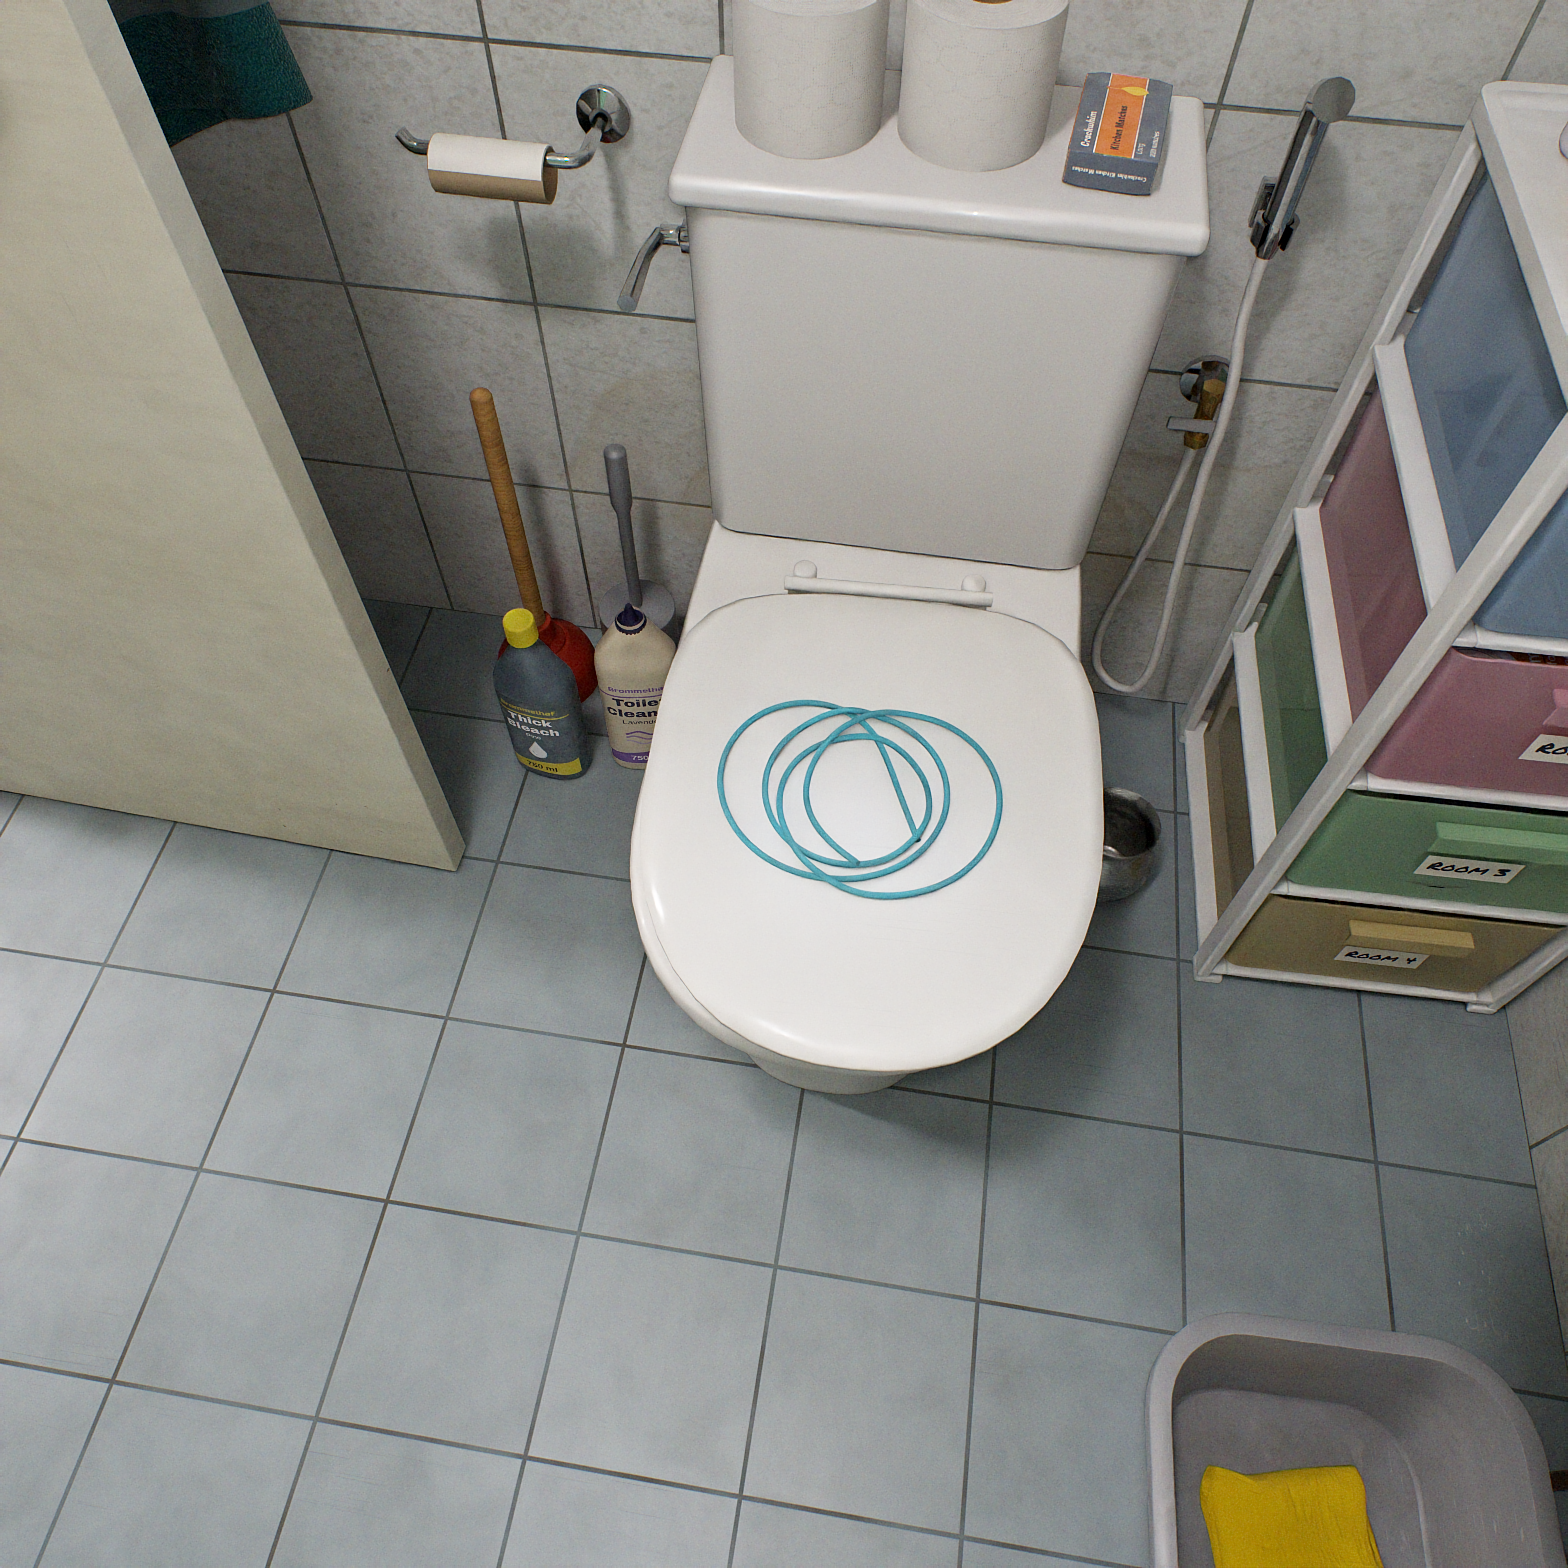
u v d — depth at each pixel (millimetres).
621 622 1318
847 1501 1097
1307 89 944
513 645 1318
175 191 749
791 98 858
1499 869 1110
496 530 1511
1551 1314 1187
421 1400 1139
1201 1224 1230
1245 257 1065
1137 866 1364
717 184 880
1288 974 1348
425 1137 1271
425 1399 1139
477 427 1249
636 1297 1189
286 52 1001
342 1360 1156
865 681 1033
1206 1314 1184
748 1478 1106
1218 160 1000
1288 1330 1038
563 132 1067
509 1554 1073
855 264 920
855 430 1056
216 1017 1341
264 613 1066
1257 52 928
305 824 1403
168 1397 1138
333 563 1020
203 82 1039
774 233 909
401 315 1260
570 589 1584
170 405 873
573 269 1182
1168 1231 1226
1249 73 941
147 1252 1208
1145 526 1341
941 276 917
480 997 1356
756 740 1000
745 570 1165
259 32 974
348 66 1048
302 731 1226
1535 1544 960
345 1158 1259
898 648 1053
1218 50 931
